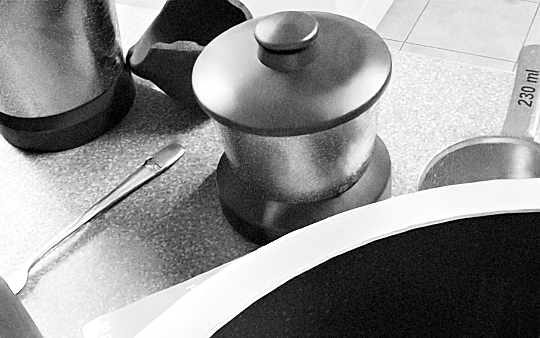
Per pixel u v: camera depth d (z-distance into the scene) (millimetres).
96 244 441
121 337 360
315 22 380
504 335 229
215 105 375
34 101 476
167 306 370
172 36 533
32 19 434
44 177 487
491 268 208
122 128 514
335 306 203
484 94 499
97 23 467
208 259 424
